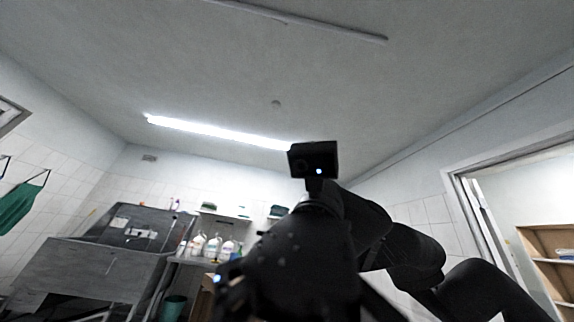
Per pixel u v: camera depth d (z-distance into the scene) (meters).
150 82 1.652
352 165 2.551
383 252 0.333
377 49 1.081
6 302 1.536
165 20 1.122
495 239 1.185
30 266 1.647
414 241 0.320
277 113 1.770
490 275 0.333
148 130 2.557
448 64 1.095
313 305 0.118
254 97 1.617
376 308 0.107
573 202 1.564
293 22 0.998
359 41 1.056
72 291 1.605
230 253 2.165
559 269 1.561
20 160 1.834
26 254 2.038
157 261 1.809
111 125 2.597
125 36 1.266
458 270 0.369
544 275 1.537
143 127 2.496
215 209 2.613
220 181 3.000
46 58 1.582
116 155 2.926
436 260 0.342
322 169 0.209
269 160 2.851
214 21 1.082
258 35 1.116
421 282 0.365
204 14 1.055
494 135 1.178
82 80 1.779
